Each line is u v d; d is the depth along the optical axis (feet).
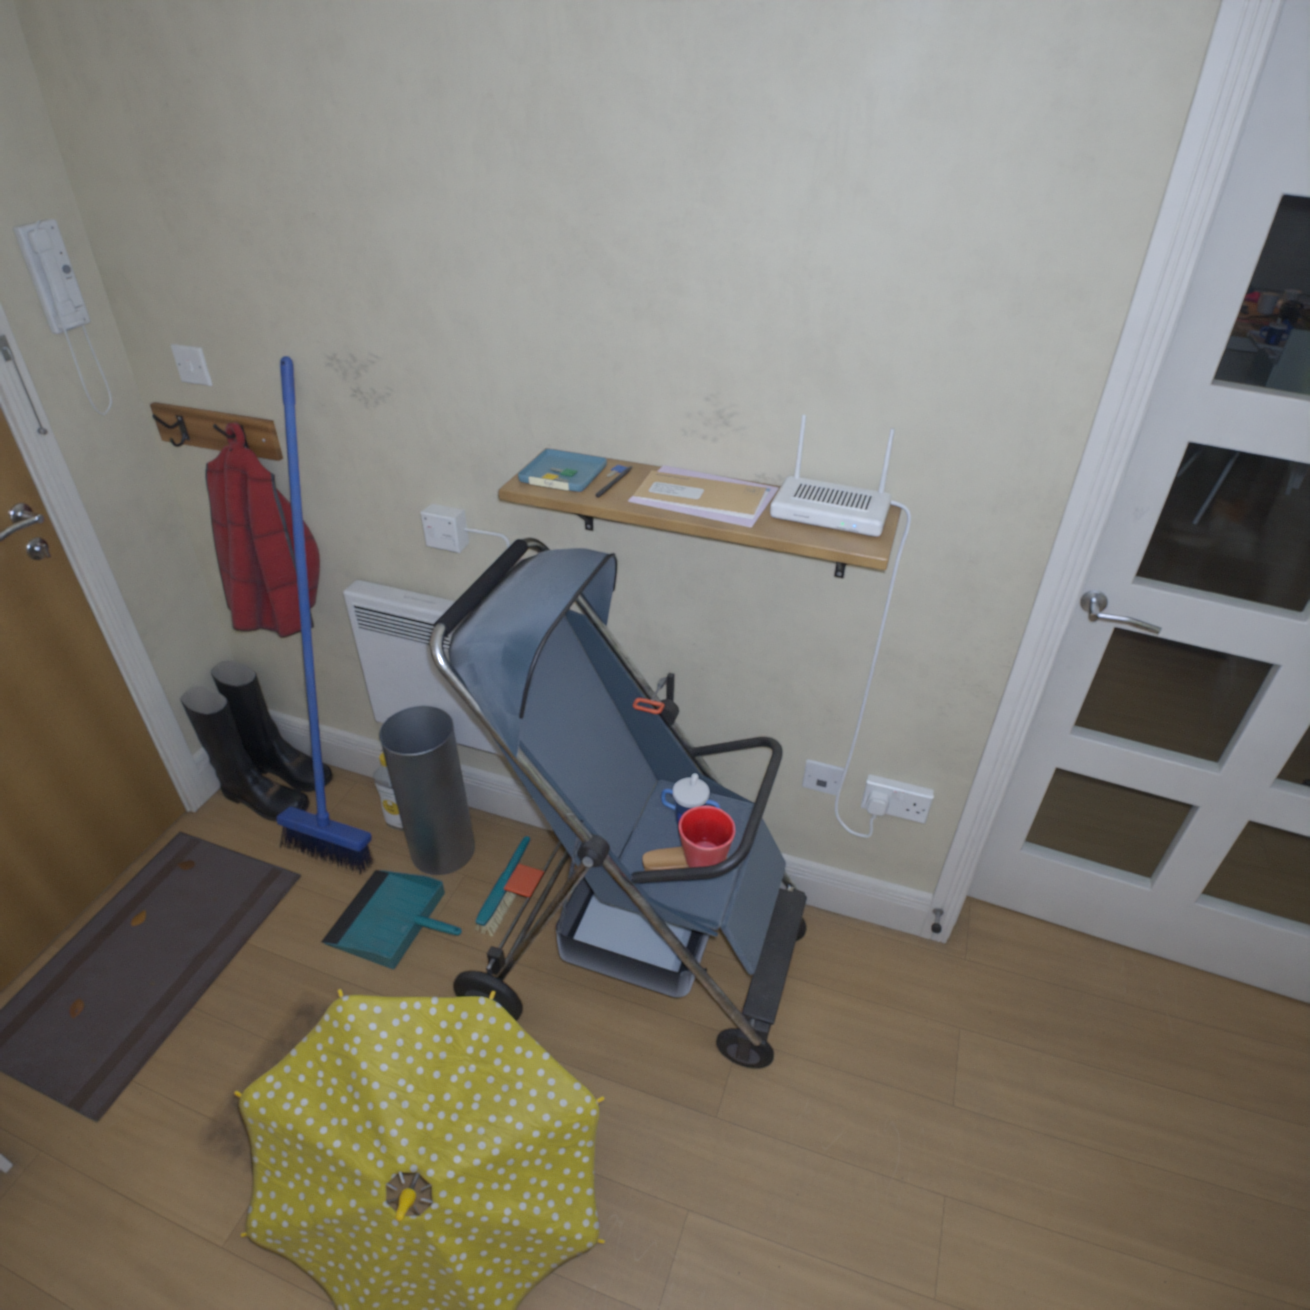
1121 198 3.689
